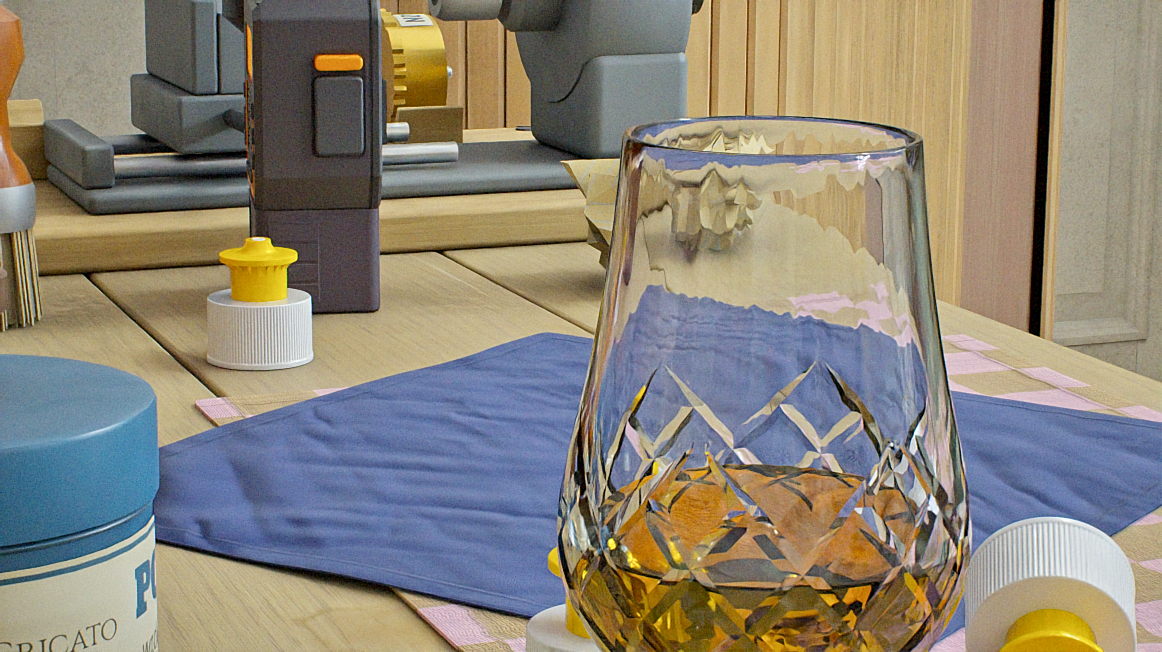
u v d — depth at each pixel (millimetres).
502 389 709
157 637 478
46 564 442
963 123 1952
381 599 533
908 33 1793
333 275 817
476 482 614
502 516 587
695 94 1584
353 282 819
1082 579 450
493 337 787
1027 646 442
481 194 961
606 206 847
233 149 928
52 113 2953
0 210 782
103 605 453
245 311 737
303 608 527
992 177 2127
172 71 948
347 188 806
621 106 982
